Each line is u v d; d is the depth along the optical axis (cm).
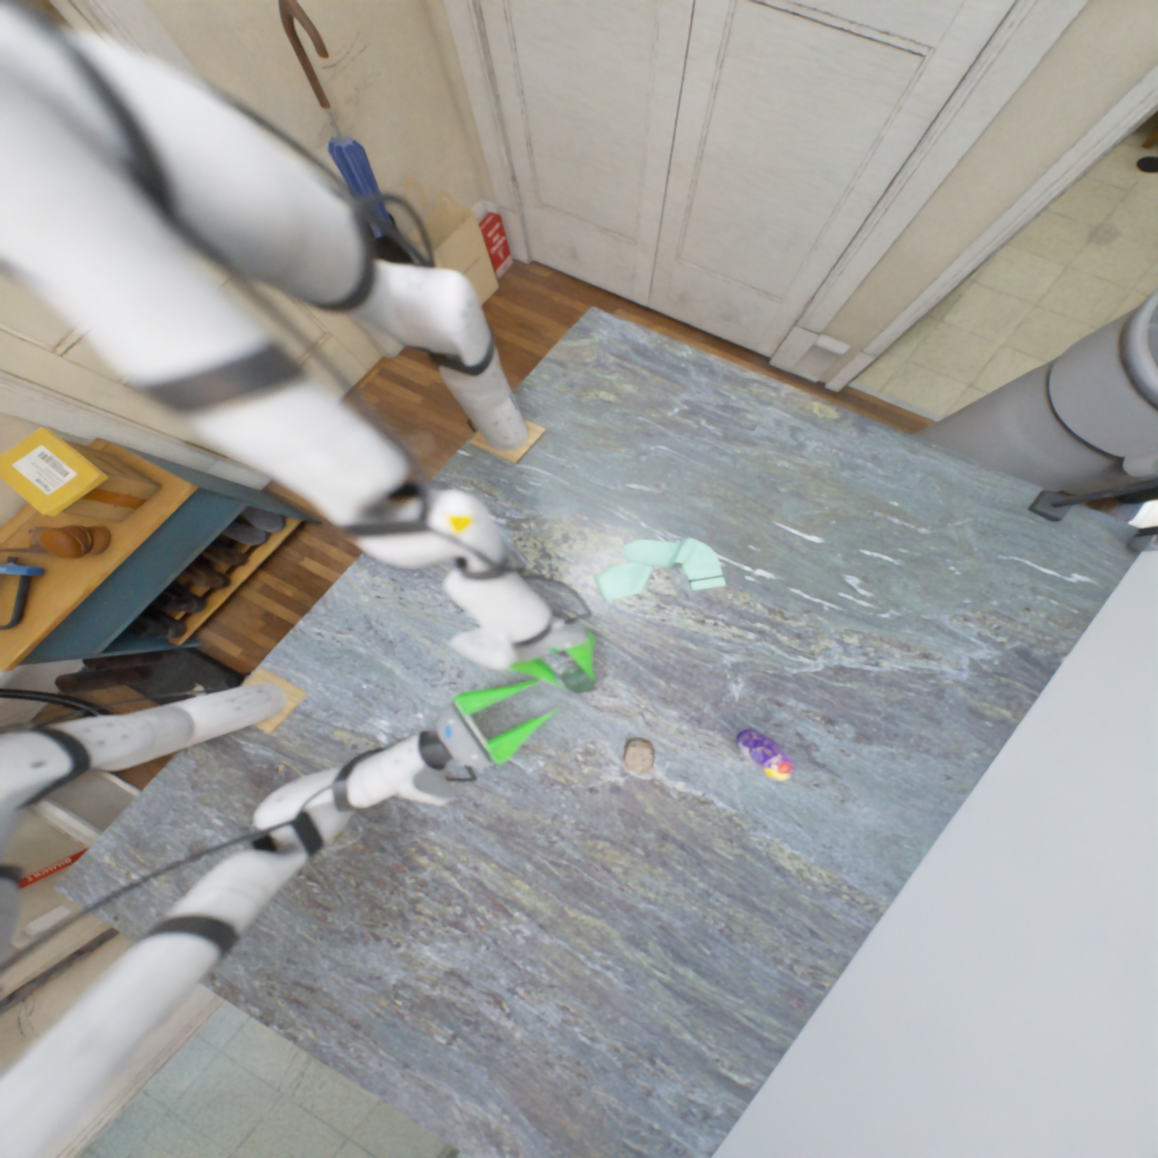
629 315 149.0
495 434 60.8
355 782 40.9
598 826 59.5
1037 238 147.5
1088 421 77.6
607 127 98.8
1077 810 47.4
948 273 92.7
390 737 62.4
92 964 89.7
